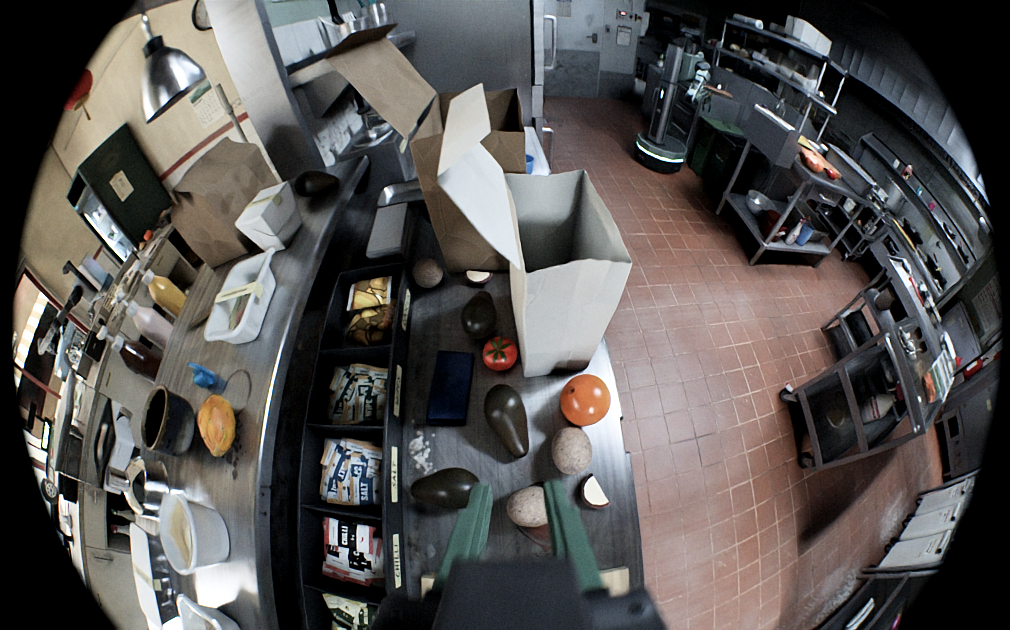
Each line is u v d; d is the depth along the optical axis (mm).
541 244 471
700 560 895
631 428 1278
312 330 569
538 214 419
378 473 388
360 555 318
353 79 270
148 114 141
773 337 1454
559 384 488
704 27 3435
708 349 1456
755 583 742
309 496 354
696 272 1743
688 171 2455
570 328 380
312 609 244
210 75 763
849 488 824
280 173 660
